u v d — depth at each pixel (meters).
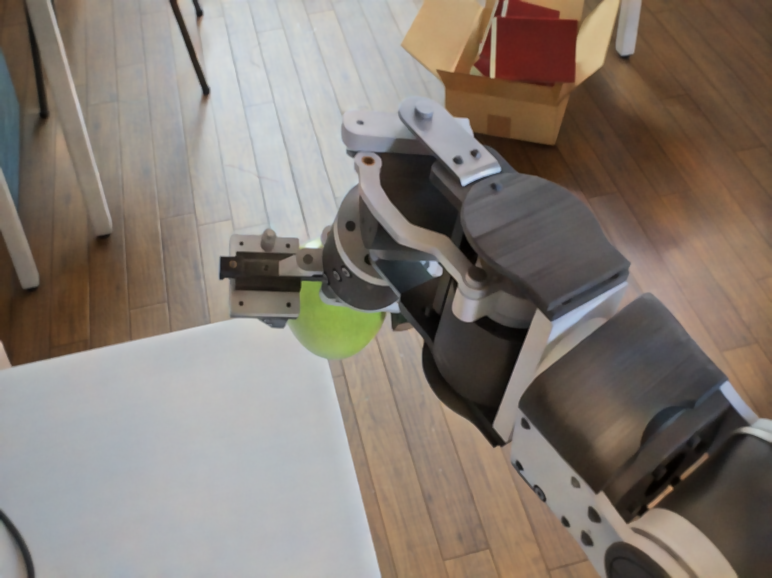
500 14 2.290
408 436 1.745
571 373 0.379
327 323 0.639
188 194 2.250
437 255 0.415
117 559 0.731
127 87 2.576
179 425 0.819
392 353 1.886
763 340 1.880
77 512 0.761
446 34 2.429
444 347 0.445
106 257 2.106
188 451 0.799
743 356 1.853
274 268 0.568
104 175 2.310
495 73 2.204
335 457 0.791
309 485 0.772
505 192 0.421
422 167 0.453
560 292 0.386
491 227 0.404
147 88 2.569
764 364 1.838
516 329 0.422
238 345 0.881
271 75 2.596
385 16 2.797
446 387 0.455
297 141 2.383
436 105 0.455
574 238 0.410
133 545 0.739
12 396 0.846
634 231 2.113
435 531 1.606
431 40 2.380
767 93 2.467
